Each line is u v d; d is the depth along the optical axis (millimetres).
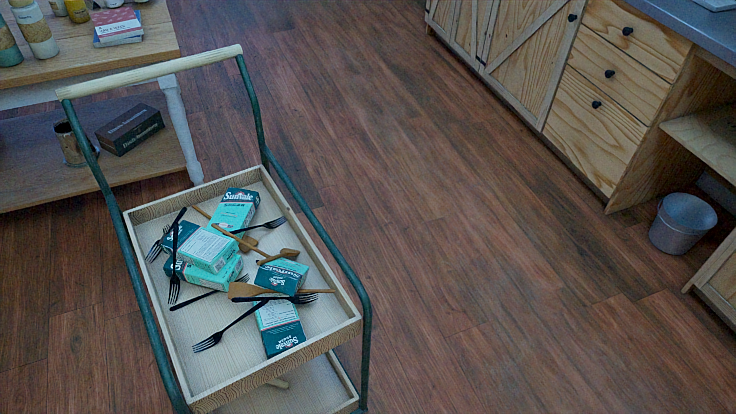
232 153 2475
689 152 2142
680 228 1976
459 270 2014
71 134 1997
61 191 1987
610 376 1716
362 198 2281
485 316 1870
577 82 2166
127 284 1927
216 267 1167
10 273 1948
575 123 2245
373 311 1873
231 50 1264
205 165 2409
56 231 2101
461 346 1782
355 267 2012
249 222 1344
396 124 2671
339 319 1168
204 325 1148
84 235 2090
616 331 1838
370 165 2439
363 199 2277
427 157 2491
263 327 1097
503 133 2641
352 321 1103
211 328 1143
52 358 1710
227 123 2641
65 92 1121
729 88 1901
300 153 2488
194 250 1184
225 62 3061
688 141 1800
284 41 3256
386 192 2312
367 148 2527
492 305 1904
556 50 2234
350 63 3087
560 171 2444
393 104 2797
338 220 2185
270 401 1482
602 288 1970
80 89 1132
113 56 1609
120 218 1204
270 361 1033
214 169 2391
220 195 1436
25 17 1484
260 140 1390
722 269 1750
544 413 1623
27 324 1796
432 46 3259
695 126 1864
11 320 1806
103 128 2127
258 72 2991
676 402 1657
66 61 1583
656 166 2111
